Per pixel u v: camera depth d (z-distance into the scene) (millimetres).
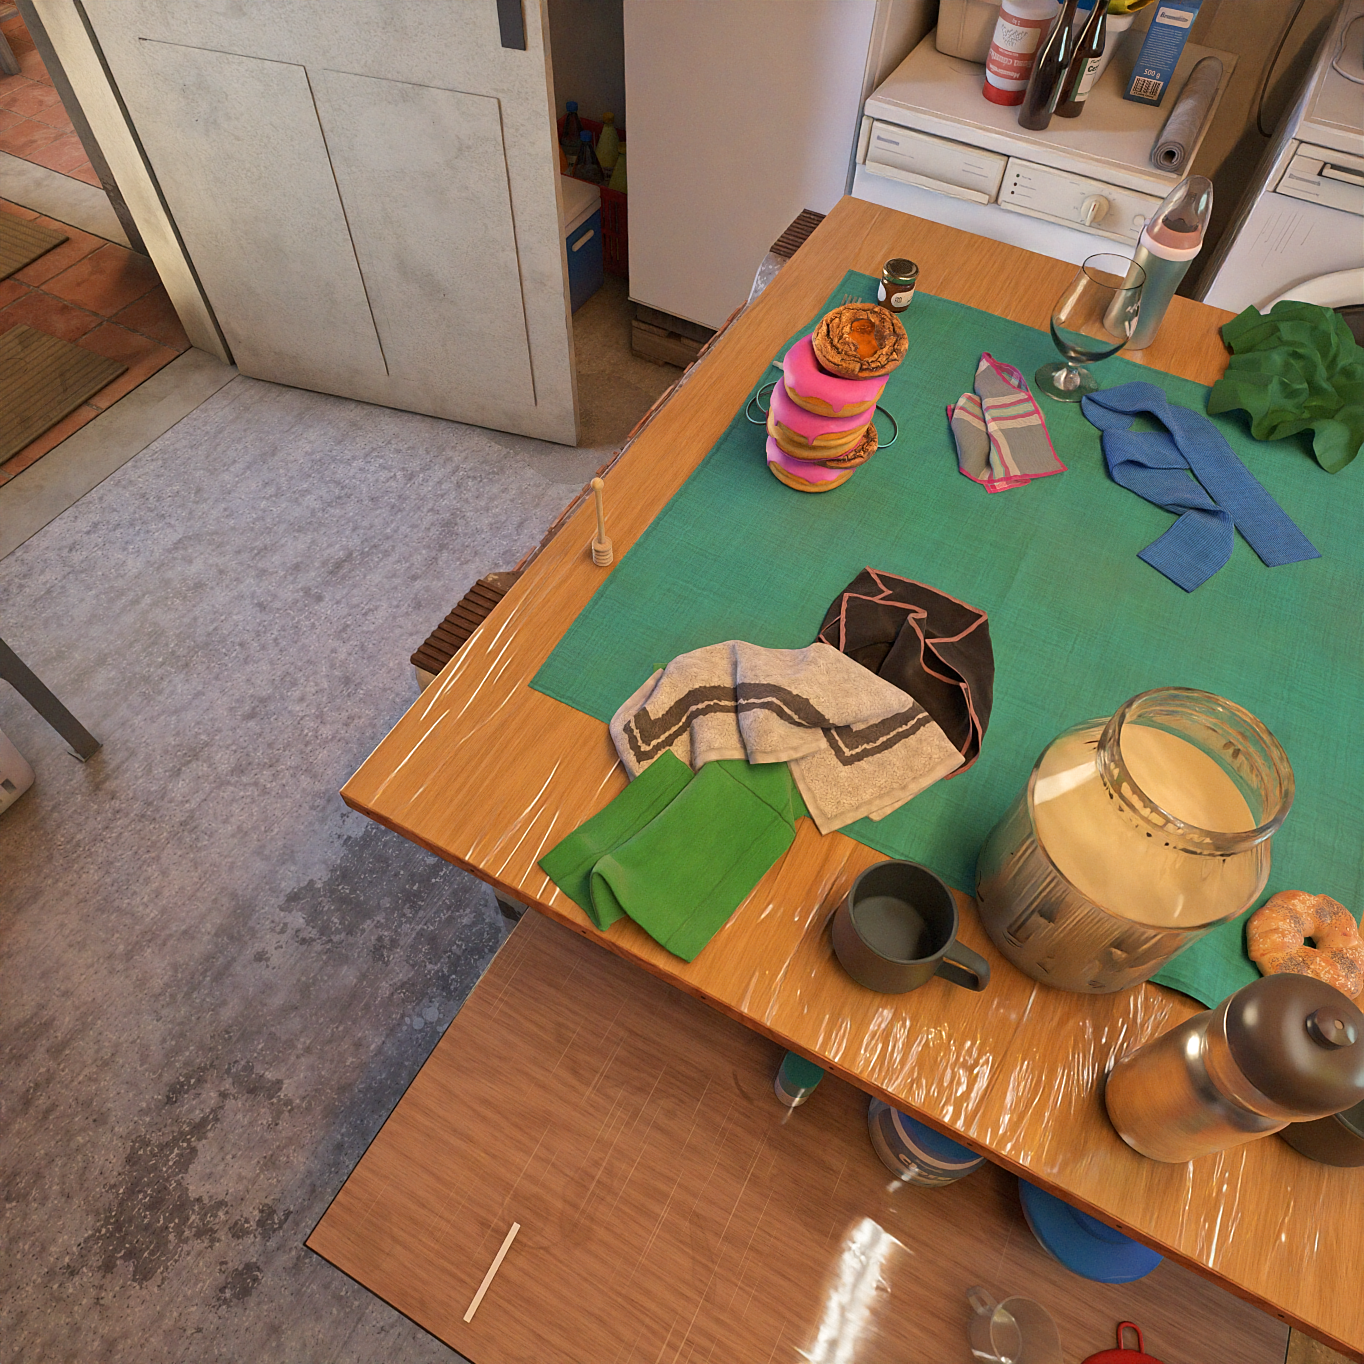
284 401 2555
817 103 1918
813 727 839
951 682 897
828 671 847
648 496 1033
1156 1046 630
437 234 2069
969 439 1070
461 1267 846
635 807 808
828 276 1272
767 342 1189
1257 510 1041
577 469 2441
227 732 1976
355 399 2548
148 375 2599
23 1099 1573
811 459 983
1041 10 1685
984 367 1154
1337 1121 627
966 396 1107
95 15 1881
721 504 1027
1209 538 1001
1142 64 1792
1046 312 1241
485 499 2372
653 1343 819
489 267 2101
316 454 2445
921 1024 726
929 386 1148
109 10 1865
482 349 2291
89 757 1931
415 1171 888
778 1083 906
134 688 2030
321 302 2308
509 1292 837
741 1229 869
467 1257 851
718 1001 735
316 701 2025
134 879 1792
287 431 2489
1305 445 1108
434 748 849
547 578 964
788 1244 863
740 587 963
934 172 1853
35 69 3548
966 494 1047
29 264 2866
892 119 1821
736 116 2018
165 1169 1522
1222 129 2215
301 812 1879
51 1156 1528
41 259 2882
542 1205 875
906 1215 879
